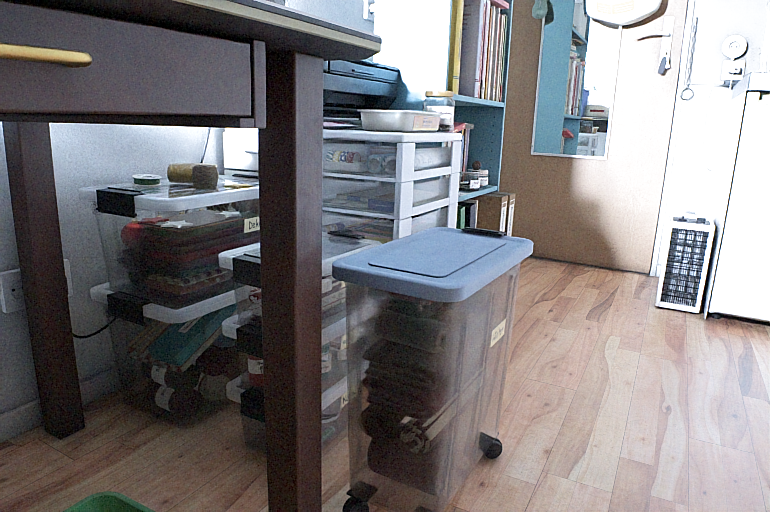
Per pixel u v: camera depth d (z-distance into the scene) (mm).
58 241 982
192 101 448
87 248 1143
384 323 801
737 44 2057
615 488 961
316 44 559
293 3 1606
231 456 1022
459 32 1537
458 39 1540
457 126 1701
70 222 1100
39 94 337
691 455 1064
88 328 1172
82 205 1118
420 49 1502
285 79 597
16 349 1035
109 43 374
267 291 675
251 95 514
